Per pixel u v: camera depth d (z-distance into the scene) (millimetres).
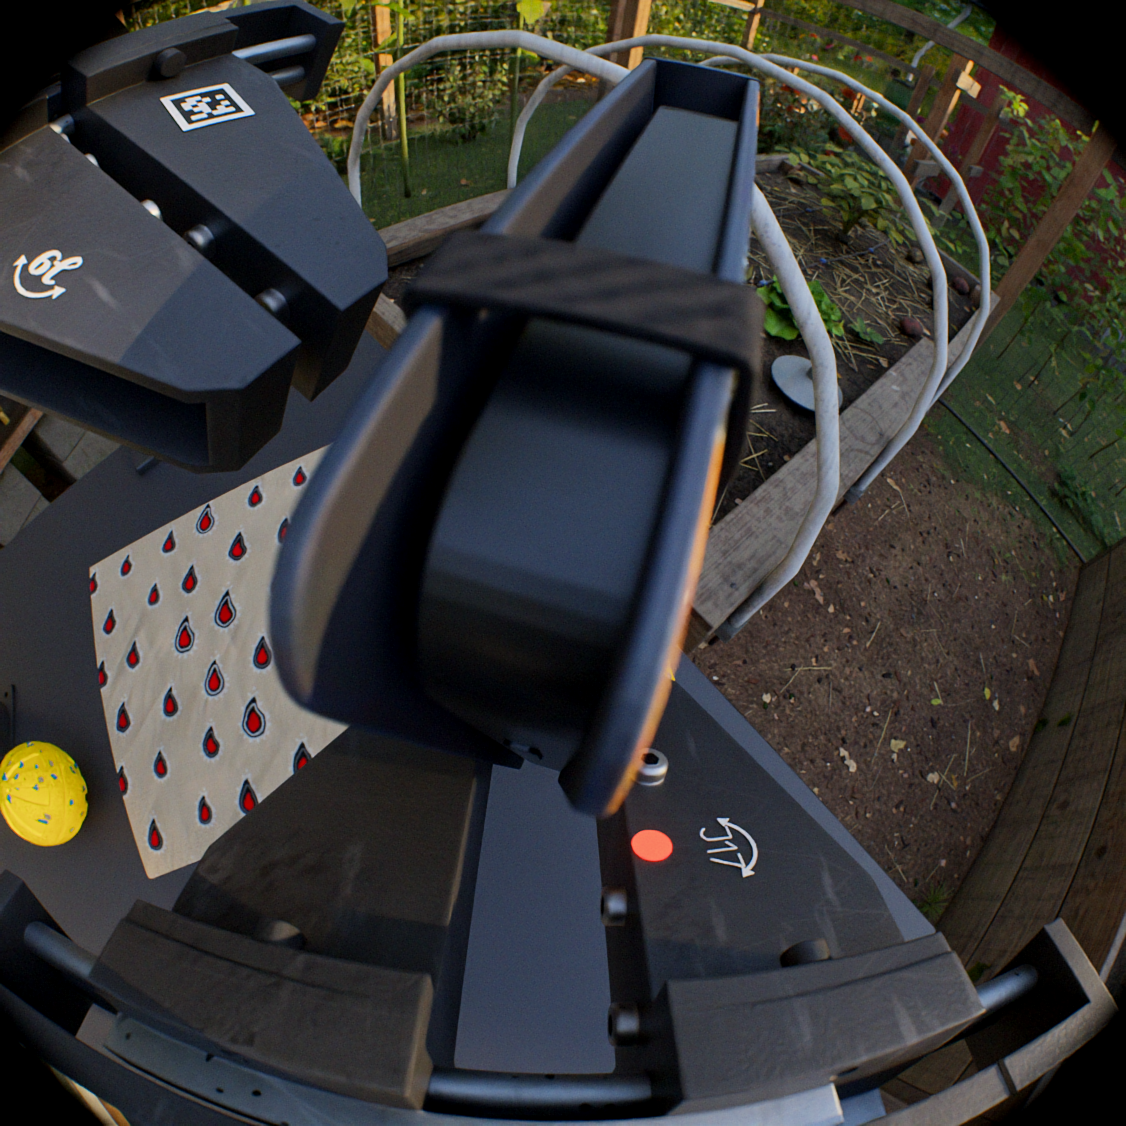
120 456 414
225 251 58
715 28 4368
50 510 380
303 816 62
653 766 75
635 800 71
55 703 302
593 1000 264
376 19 1692
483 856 303
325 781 69
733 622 693
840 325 914
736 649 1179
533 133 2593
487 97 2181
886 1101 598
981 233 623
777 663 1170
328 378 79
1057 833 739
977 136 1957
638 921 53
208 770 304
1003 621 1281
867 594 1276
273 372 55
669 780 76
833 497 444
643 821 67
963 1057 468
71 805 238
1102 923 437
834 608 1248
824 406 388
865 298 1093
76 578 353
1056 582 1380
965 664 1205
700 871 59
